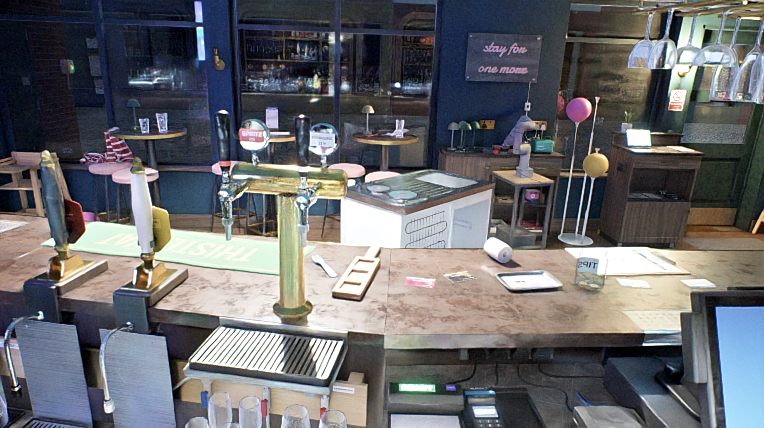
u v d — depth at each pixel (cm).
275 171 115.3
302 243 104.0
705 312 92.8
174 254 158.9
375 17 469.0
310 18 465.3
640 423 109.2
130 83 471.8
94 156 431.7
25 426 139.3
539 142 470.7
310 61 477.0
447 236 331.7
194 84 476.1
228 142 100.7
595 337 122.2
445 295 138.5
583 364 143.1
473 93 484.1
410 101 495.3
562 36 473.5
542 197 490.1
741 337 92.4
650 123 516.8
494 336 120.1
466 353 135.4
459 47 470.0
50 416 141.9
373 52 478.6
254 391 140.8
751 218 547.0
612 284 149.2
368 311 128.3
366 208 309.3
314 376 105.2
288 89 483.6
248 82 479.0
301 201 100.7
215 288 137.8
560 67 482.3
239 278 144.5
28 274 142.3
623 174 476.7
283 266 121.8
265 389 137.9
